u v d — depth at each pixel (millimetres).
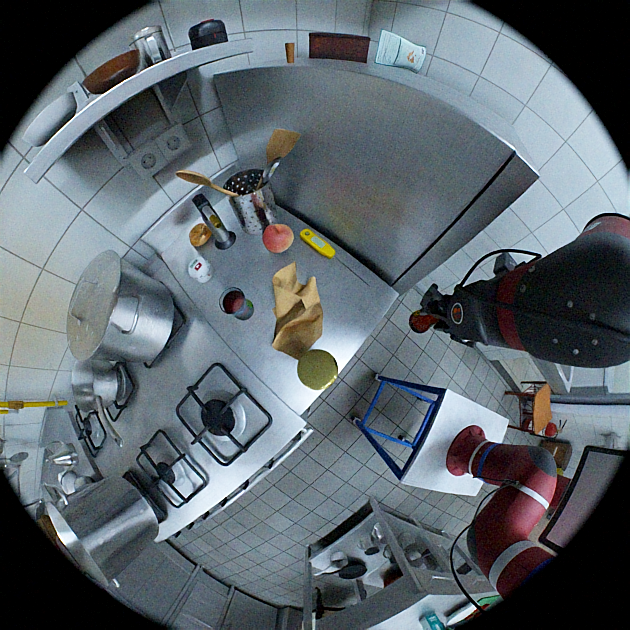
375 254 432
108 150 172
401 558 365
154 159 271
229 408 375
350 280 465
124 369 410
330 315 440
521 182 100
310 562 627
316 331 387
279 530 864
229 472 346
